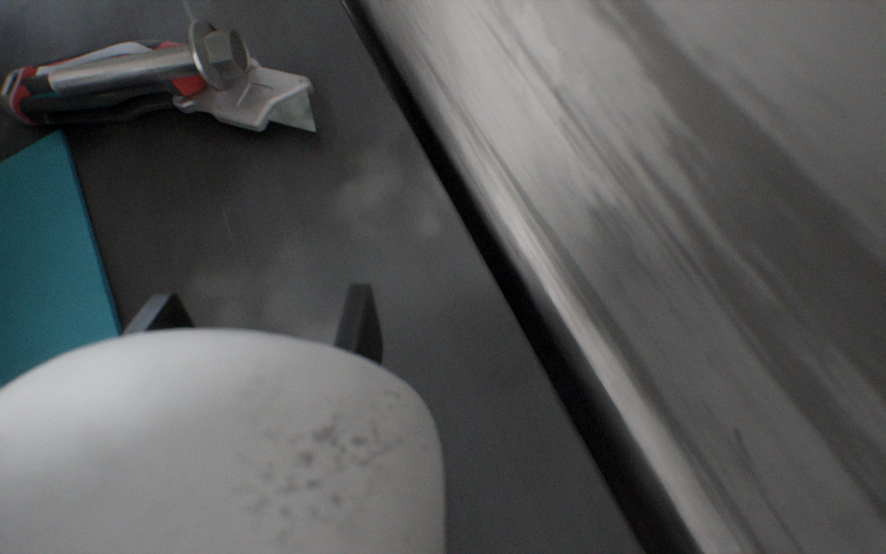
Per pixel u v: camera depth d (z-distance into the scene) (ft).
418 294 0.541
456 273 0.544
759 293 0.179
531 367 0.489
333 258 0.578
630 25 0.179
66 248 0.639
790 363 0.181
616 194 0.256
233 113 0.642
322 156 0.643
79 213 0.660
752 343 0.199
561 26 0.229
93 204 0.677
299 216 0.611
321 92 0.690
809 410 0.183
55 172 0.700
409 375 0.507
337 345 0.264
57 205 0.673
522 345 0.499
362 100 0.671
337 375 0.207
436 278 0.545
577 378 0.611
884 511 0.169
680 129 0.179
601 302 0.369
